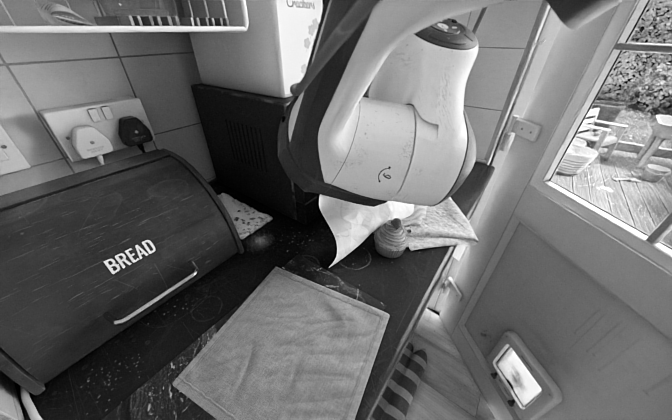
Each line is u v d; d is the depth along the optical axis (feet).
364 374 1.083
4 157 1.379
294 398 1.010
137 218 1.281
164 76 1.864
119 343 1.197
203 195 1.499
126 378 1.077
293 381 1.059
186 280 1.283
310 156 0.693
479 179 2.482
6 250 1.018
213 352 1.155
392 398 3.399
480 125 2.629
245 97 1.600
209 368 1.100
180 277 1.386
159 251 1.302
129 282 1.209
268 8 1.284
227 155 2.053
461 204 2.132
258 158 1.813
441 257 1.640
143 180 1.407
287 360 1.126
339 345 1.178
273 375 1.077
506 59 2.278
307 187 0.777
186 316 1.309
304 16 1.431
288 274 1.520
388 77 0.841
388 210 1.678
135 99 1.664
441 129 0.719
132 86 1.739
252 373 1.084
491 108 2.508
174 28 1.012
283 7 1.306
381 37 0.382
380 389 1.050
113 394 1.030
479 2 0.312
